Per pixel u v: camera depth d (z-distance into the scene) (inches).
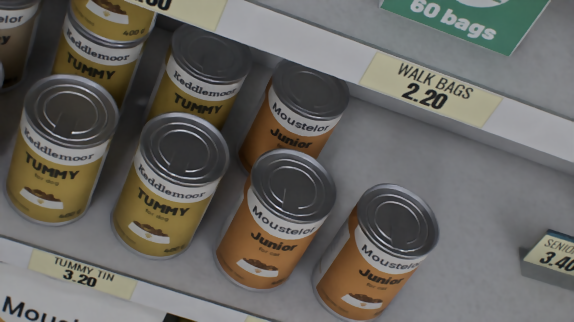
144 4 25.27
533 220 42.67
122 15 33.32
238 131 39.87
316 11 25.77
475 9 26.36
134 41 34.53
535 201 43.45
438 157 43.02
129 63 35.45
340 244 34.57
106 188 35.90
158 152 32.23
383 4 26.62
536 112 26.34
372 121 42.96
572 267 40.80
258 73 42.32
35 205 33.31
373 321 36.41
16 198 33.59
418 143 43.12
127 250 34.60
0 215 33.69
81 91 32.68
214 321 35.07
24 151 32.01
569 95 27.35
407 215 34.37
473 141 44.45
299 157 34.27
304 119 35.67
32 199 33.15
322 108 36.16
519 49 27.85
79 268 33.73
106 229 34.83
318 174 34.09
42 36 39.33
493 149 44.59
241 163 38.65
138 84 39.54
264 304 35.20
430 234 34.19
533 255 40.44
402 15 26.81
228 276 35.23
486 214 41.89
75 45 34.71
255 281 34.91
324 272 35.61
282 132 36.39
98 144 31.49
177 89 35.60
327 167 40.36
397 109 43.76
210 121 36.64
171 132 32.95
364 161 41.30
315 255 37.36
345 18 26.01
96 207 35.25
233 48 36.47
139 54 35.61
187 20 25.48
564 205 43.95
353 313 35.60
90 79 32.92
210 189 32.55
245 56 36.43
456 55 26.69
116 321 37.71
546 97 26.93
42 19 39.89
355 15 26.23
